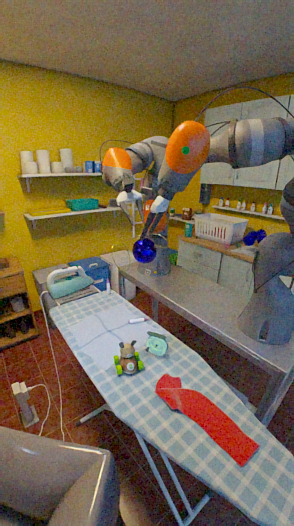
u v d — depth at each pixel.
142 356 0.781
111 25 1.131
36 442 0.615
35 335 2.081
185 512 0.913
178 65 1.628
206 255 2.079
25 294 1.973
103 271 2.346
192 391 0.643
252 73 1.656
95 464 0.578
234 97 1.979
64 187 2.127
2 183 1.767
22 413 1.351
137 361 0.723
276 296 0.810
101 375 0.697
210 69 1.662
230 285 1.946
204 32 1.176
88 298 1.142
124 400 0.616
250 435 0.517
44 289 1.987
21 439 0.618
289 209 0.662
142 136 2.469
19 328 2.080
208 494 0.960
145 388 0.657
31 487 0.547
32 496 0.542
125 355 0.701
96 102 2.008
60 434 1.257
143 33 1.211
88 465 0.579
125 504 0.942
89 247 2.545
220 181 2.050
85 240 2.481
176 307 1.140
